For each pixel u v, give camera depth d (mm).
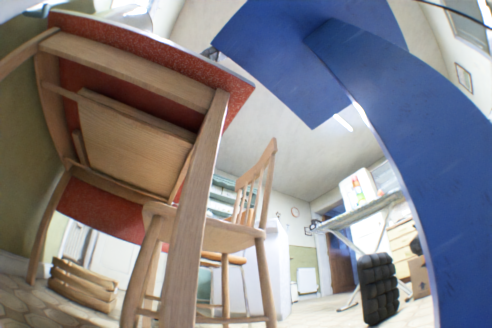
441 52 1270
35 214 418
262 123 2587
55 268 430
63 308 274
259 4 302
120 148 521
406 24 1203
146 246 339
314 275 3175
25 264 271
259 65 428
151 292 597
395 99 136
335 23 286
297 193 4170
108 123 433
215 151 321
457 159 75
